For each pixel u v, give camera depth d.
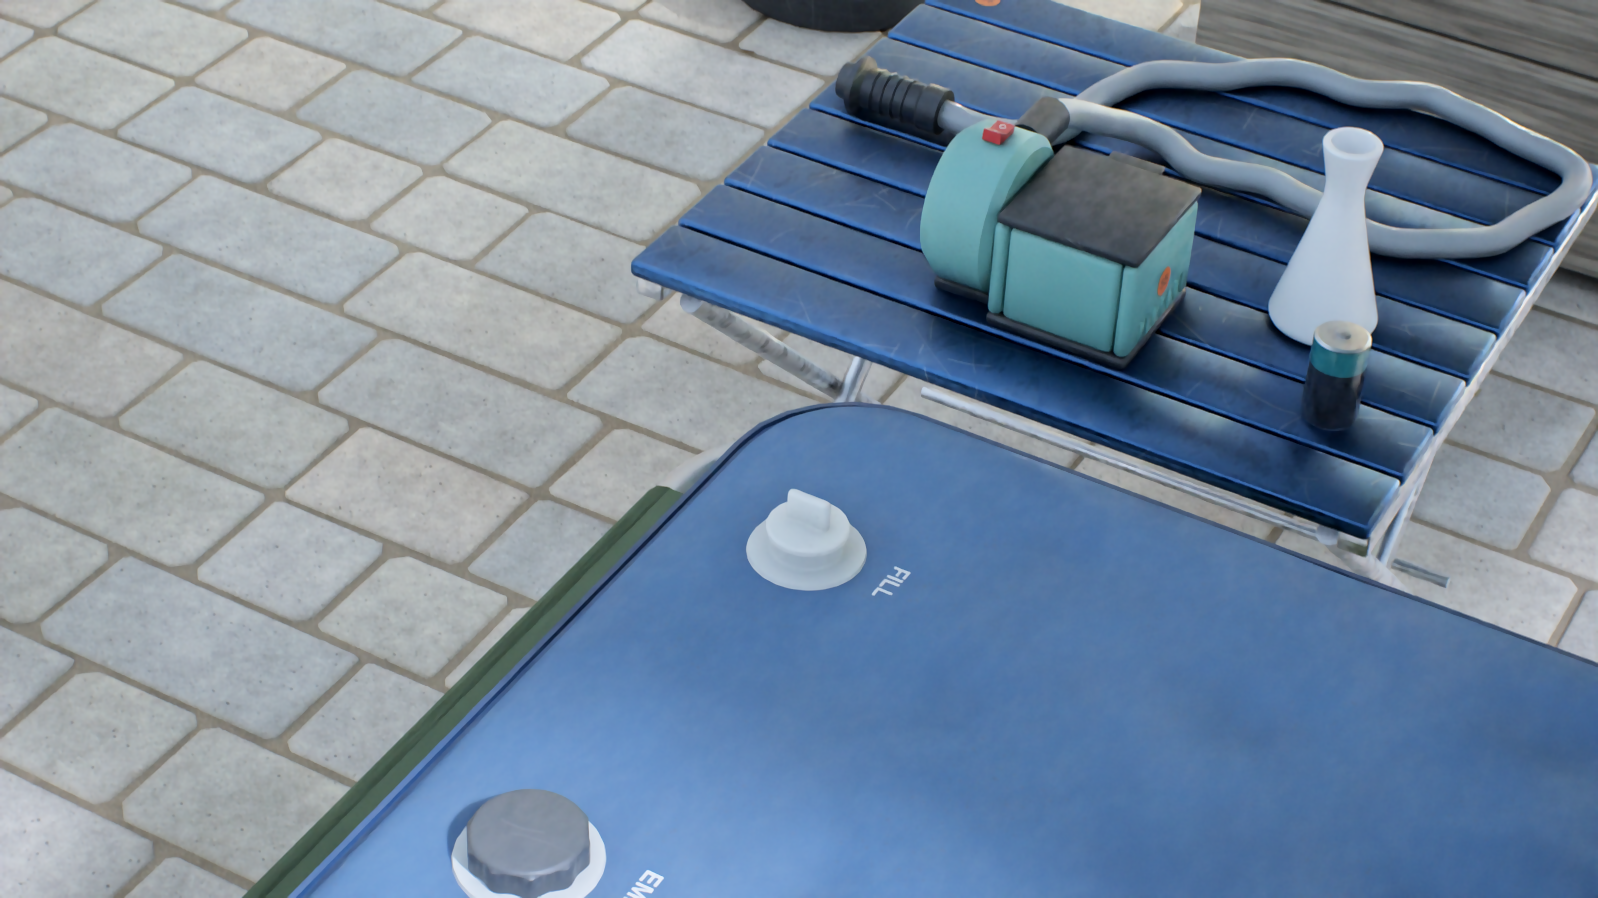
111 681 2.165
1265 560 1.535
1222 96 2.040
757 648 1.459
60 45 2.889
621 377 2.487
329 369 2.482
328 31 2.929
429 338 2.521
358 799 1.487
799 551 1.493
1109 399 1.749
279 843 2.041
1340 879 1.348
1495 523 2.371
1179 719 1.433
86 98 2.812
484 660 1.576
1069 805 1.380
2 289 2.556
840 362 2.514
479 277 2.597
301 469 2.375
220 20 2.944
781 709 1.425
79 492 2.339
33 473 2.356
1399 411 1.751
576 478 2.376
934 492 1.563
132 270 2.587
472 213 2.678
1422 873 1.357
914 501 1.556
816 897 1.337
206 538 2.299
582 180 2.728
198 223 2.648
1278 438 1.724
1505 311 1.837
